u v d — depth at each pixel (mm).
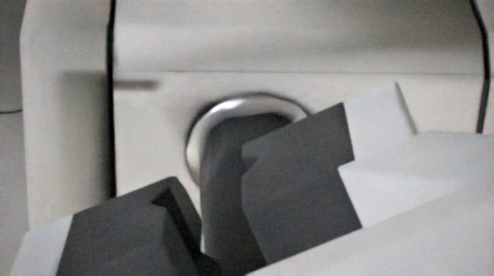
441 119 143
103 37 140
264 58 140
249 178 110
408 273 62
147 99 140
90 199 148
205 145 143
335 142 108
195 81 139
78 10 143
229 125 139
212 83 140
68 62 139
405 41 141
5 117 408
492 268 59
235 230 126
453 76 141
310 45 141
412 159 97
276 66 140
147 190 117
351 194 103
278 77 140
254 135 137
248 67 139
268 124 139
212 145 139
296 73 140
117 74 139
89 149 144
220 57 140
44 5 143
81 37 140
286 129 116
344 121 112
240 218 127
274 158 111
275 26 141
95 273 106
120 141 143
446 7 147
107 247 109
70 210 149
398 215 70
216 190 133
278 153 112
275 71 139
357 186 101
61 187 147
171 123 142
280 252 106
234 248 124
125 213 114
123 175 146
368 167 100
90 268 106
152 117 142
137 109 141
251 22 142
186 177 146
